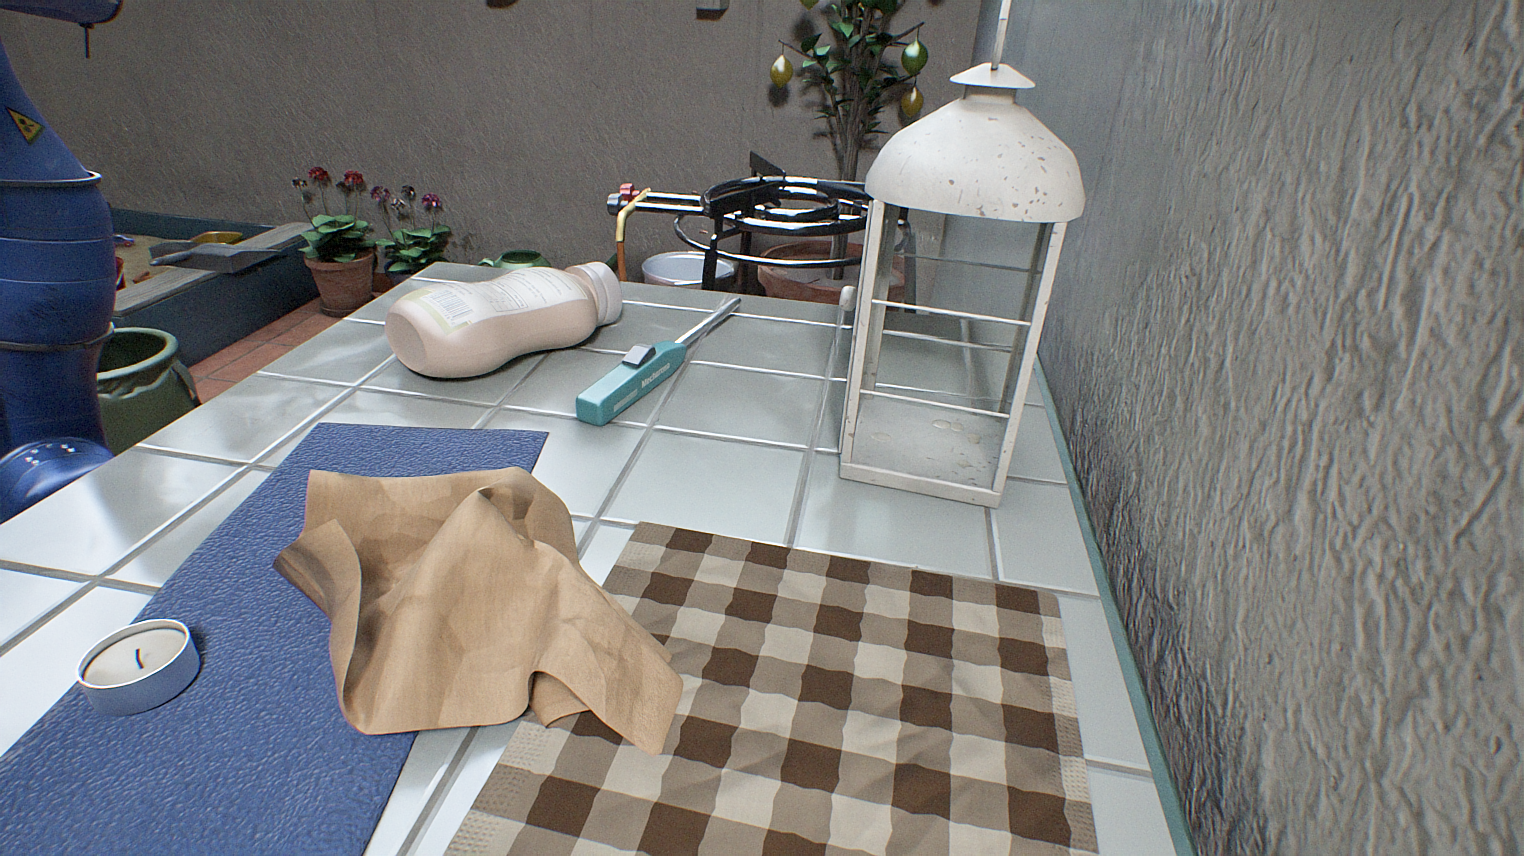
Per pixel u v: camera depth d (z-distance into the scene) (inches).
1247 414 14.23
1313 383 12.30
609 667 13.07
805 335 27.84
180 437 20.56
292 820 11.55
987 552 17.84
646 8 87.12
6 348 24.79
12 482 26.13
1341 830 10.38
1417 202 10.53
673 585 16.44
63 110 106.52
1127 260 22.24
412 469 19.60
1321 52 13.45
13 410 26.55
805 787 12.52
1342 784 10.46
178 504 18.13
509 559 14.14
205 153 105.36
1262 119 15.22
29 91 103.94
